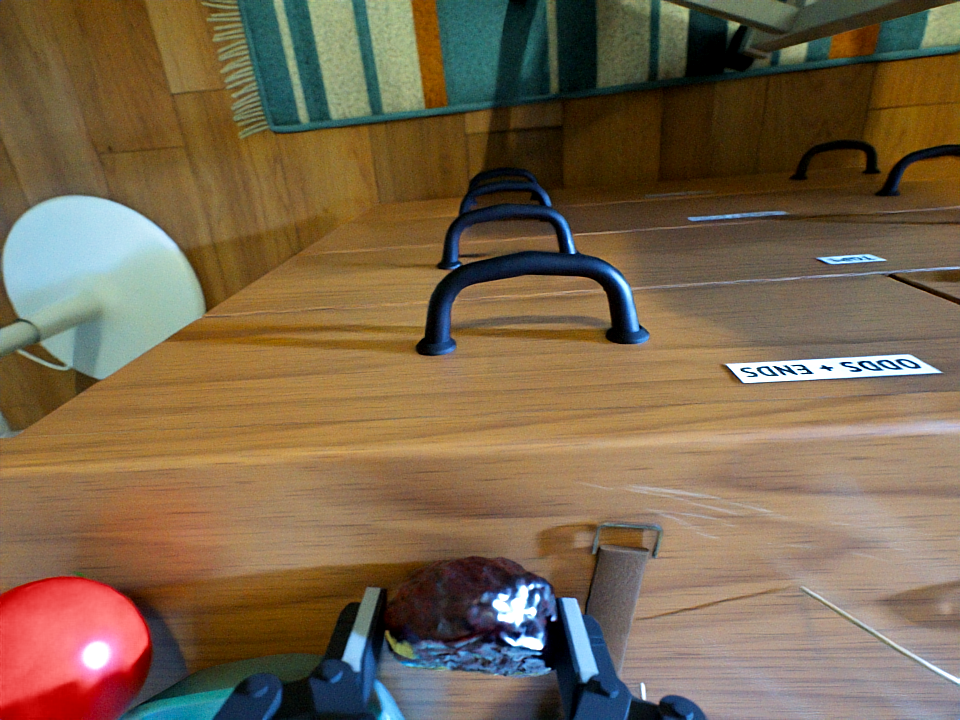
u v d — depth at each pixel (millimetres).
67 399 1132
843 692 209
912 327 247
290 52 839
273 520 185
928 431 161
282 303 369
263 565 194
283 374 255
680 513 176
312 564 193
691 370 224
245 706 134
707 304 298
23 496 185
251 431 189
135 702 230
